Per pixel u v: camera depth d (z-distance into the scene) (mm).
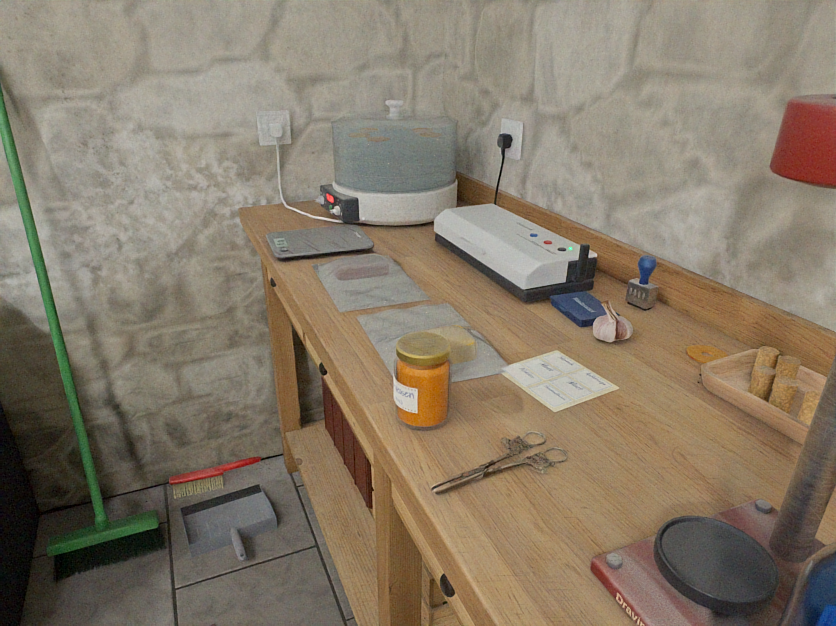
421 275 1205
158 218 1621
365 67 1677
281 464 2045
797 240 862
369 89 1694
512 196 1486
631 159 1123
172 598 1573
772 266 903
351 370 872
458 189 1732
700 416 767
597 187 1234
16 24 1346
